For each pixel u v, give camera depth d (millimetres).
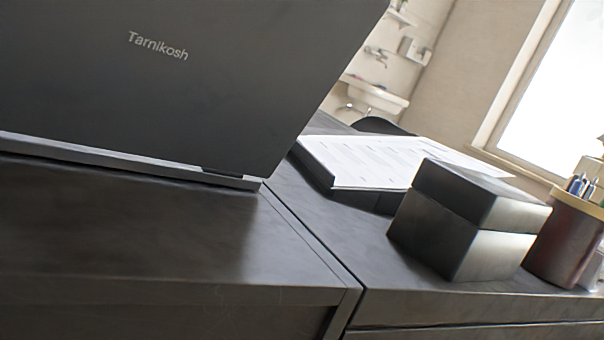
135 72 327
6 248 234
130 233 297
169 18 310
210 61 345
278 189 511
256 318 324
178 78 344
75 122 336
